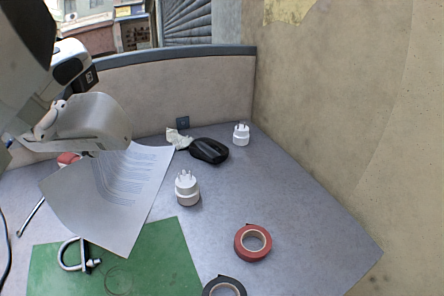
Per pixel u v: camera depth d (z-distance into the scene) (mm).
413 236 162
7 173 360
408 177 179
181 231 274
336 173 329
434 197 133
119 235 251
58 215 219
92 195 289
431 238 128
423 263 131
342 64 259
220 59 477
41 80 69
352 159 286
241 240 244
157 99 480
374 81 210
